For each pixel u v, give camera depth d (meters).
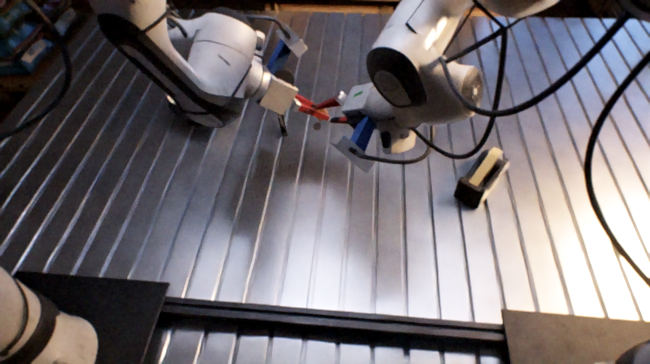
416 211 0.891
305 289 0.786
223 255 0.837
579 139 1.012
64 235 0.879
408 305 0.761
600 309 0.747
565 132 1.028
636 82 1.154
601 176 0.938
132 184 0.961
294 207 0.922
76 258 0.842
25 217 0.921
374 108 0.731
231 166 0.987
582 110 1.094
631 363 0.521
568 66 1.194
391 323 0.715
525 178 0.940
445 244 0.839
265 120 1.103
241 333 0.738
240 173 0.973
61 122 1.102
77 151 1.033
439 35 0.616
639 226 0.853
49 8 2.582
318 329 0.726
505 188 0.924
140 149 1.031
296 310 0.729
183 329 0.744
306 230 0.869
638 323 0.693
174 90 0.596
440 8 0.617
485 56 1.235
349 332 0.722
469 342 0.705
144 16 0.489
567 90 1.128
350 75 1.195
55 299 0.748
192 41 0.676
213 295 0.784
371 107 0.751
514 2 0.414
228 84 0.642
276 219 0.888
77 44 1.336
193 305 0.744
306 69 1.219
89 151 1.034
